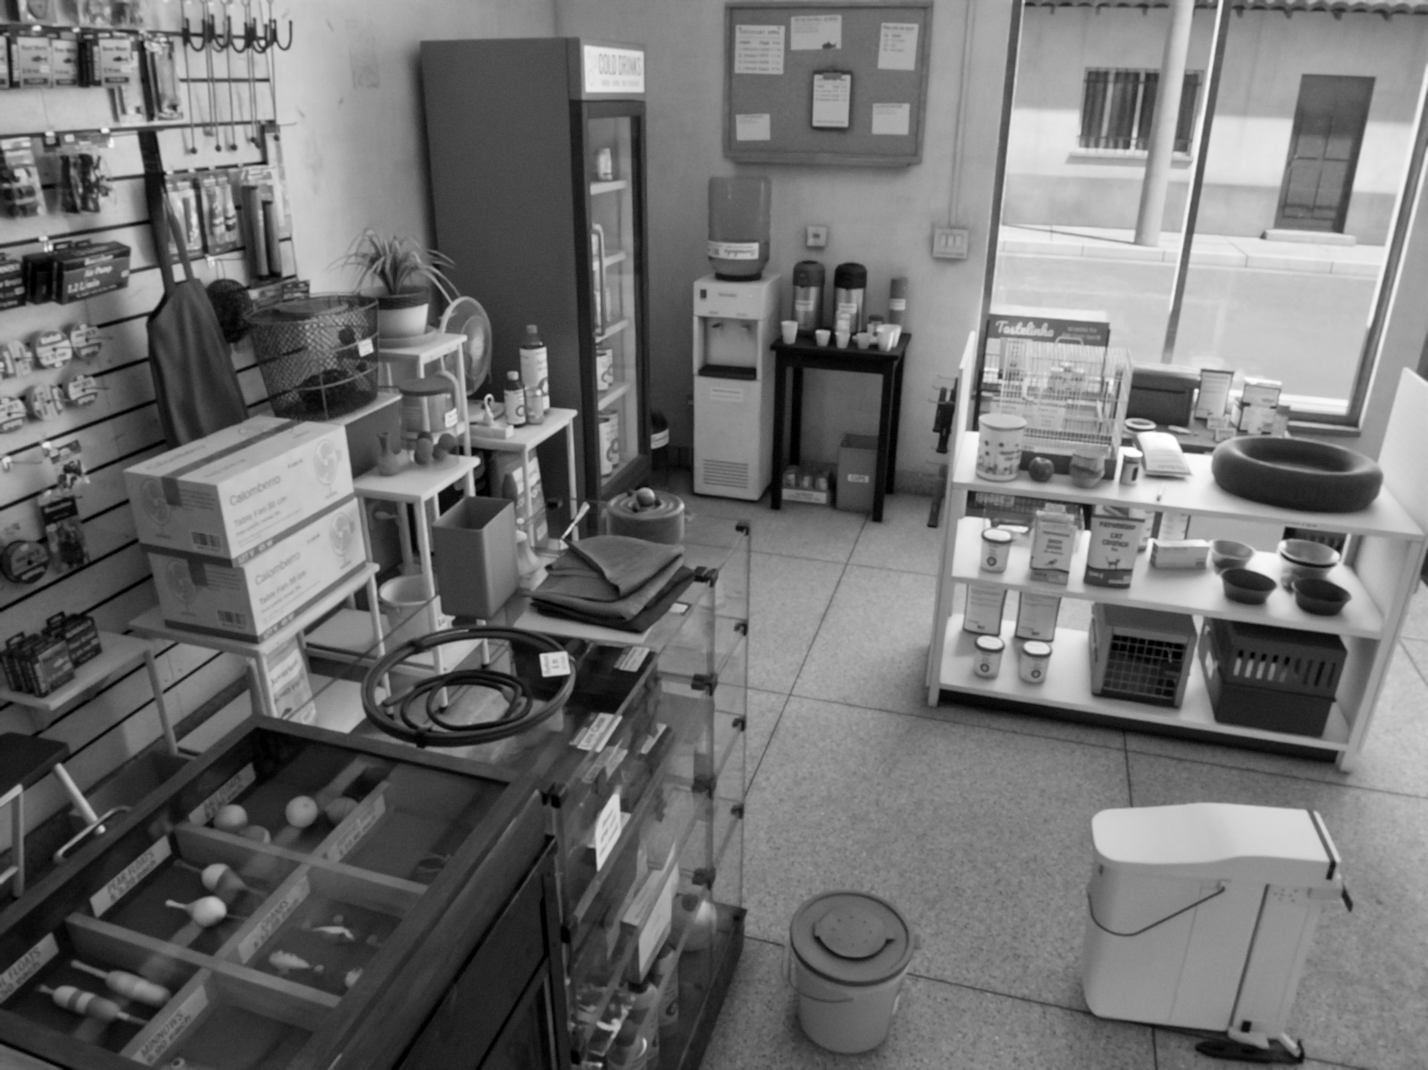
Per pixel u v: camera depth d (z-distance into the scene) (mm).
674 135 4447
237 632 2405
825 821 2609
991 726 3005
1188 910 1889
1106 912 1933
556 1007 1161
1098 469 2728
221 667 2916
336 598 2647
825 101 4177
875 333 4293
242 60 2684
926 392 4563
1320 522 2558
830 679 3242
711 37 4241
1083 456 2796
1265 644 2733
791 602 3728
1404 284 3833
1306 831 1856
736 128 4347
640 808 1621
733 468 4576
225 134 2665
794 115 4256
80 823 2333
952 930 2264
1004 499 4324
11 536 2213
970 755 2873
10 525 2207
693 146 4442
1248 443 2839
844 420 4728
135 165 2402
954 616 3448
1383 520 2573
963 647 3255
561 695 1241
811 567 4002
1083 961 2070
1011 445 2754
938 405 2929
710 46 4257
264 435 2541
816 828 2584
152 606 2638
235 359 2818
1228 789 2727
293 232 2970
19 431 2200
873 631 3532
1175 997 1977
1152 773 2795
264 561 2383
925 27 3973
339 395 2739
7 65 1985
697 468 4628
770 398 4588
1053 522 2891
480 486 3722
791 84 4211
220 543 2289
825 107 4186
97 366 2378
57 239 2227
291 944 931
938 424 2957
